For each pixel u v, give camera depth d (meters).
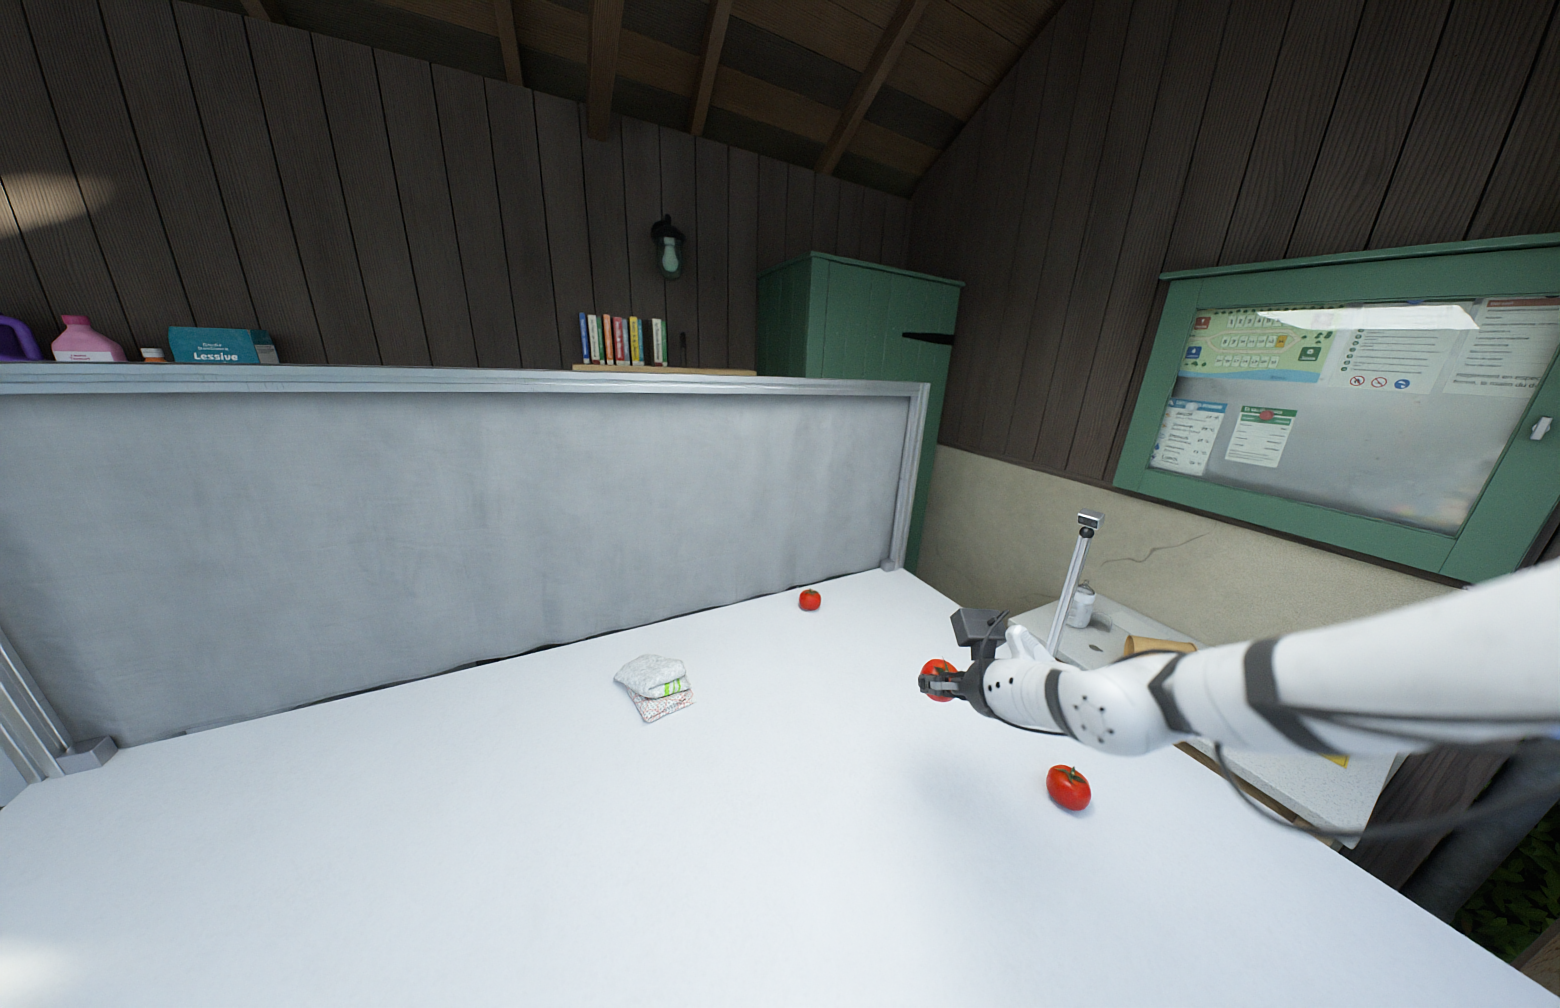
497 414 0.787
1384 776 0.786
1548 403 0.663
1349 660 0.211
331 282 1.216
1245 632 1.111
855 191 1.896
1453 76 0.739
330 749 0.685
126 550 0.598
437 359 1.391
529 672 0.887
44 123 0.893
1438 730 0.181
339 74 1.097
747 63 1.443
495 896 0.515
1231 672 0.266
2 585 0.544
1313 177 0.919
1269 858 0.600
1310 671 0.227
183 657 0.665
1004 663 0.498
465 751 0.702
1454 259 0.732
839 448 1.215
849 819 0.636
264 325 1.176
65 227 0.955
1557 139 0.655
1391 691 0.194
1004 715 0.479
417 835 0.573
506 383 0.740
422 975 0.440
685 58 1.395
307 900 0.492
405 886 0.516
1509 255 0.680
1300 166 0.935
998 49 1.528
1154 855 0.602
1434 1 0.743
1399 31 0.785
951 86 1.641
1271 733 0.245
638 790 0.660
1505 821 0.772
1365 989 0.459
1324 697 0.219
